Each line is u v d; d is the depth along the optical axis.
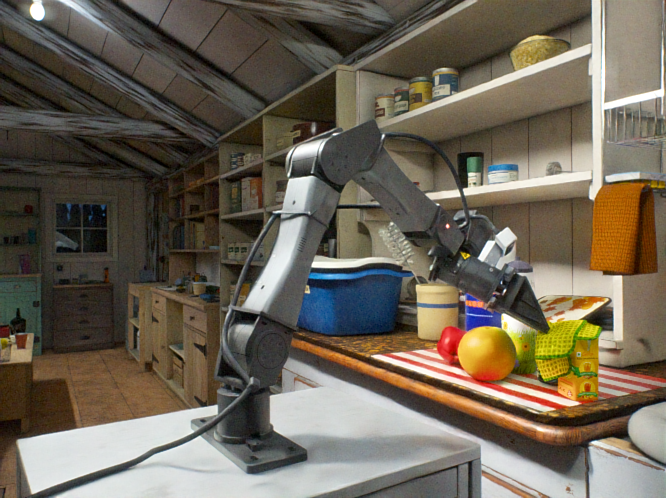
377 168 0.792
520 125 1.656
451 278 0.933
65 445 0.670
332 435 0.699
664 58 1.163
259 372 0.648
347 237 1.971
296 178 0.739
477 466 0.659
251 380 0.625
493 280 0.907
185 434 0.706
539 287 1.597
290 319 0.685
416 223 0.862
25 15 3.616
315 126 2.287
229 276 3.287
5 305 5.838
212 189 3.932
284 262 0.694
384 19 2.145
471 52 1.720
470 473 0.658
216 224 4.025
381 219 1.899
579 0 1.361
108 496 0.531
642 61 1.127
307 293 1.577
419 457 0.624
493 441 0.936
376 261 1.476
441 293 1.413
